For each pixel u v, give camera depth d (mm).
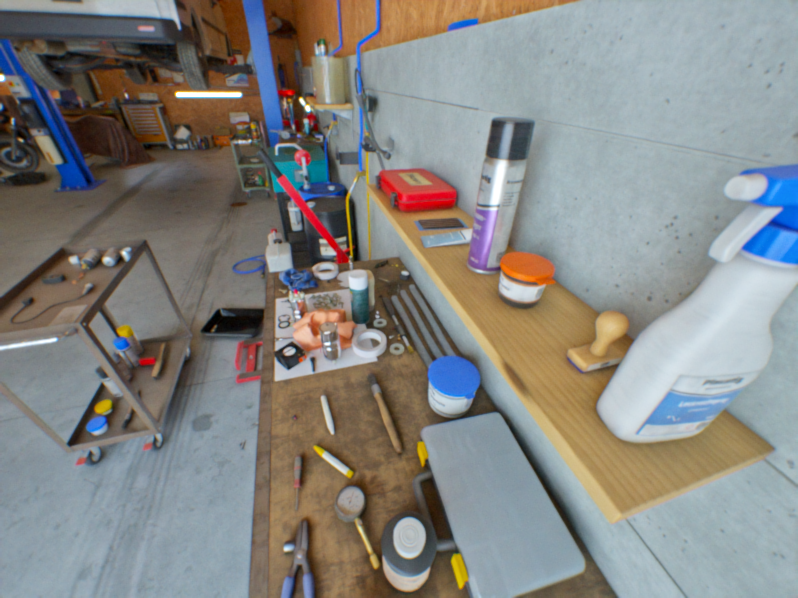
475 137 741
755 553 341
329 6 2841
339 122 2680
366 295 1049
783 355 296
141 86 7232
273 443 747
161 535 1304
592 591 541
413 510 639
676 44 339
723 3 298
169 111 7625
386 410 805
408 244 700
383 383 901
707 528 385
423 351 998
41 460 1539
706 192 335
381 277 1370
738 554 357
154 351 1976
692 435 312
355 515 604
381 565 555
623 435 307
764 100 283
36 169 5718
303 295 1045
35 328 1098
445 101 854
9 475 1477
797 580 310
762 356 248
